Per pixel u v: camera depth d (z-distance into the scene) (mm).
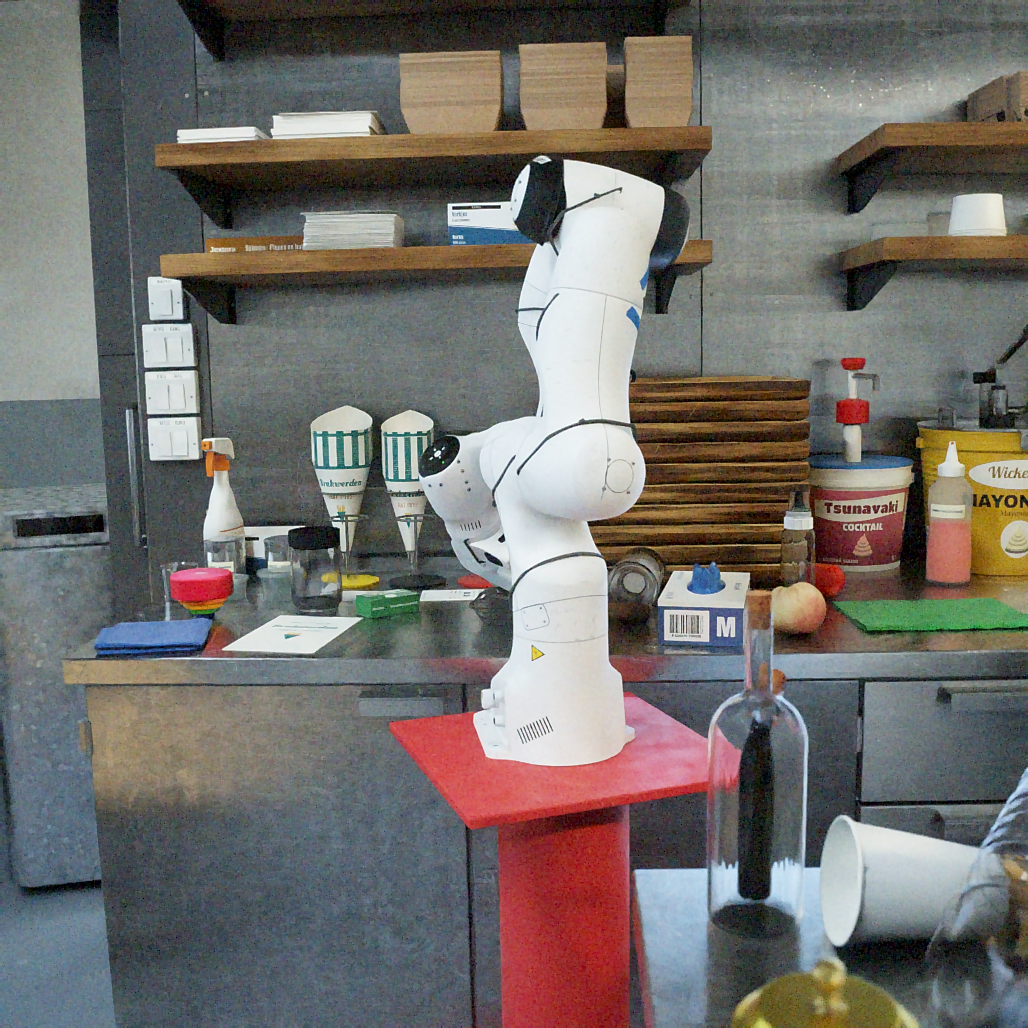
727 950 813
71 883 2946
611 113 2152
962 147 1962
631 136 1968
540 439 1282
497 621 1831
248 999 1749
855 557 2155
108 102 2450
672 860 1687
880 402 2337
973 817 1635
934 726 1642
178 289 2337
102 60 2438
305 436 2399
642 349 2344
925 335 2315
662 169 2161
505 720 1352
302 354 2375
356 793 1694
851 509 2137
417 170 2134
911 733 1645
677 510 2005
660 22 2197
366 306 2356
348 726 1680
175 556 2447
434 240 2331
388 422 2331
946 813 1653
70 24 3529
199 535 2438
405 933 1722
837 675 1606
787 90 2260
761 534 2004
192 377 2361
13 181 3606
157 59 2303
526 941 1360
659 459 1995
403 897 1714
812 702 1645
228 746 1692
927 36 2233
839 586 1919
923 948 806
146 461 2421
